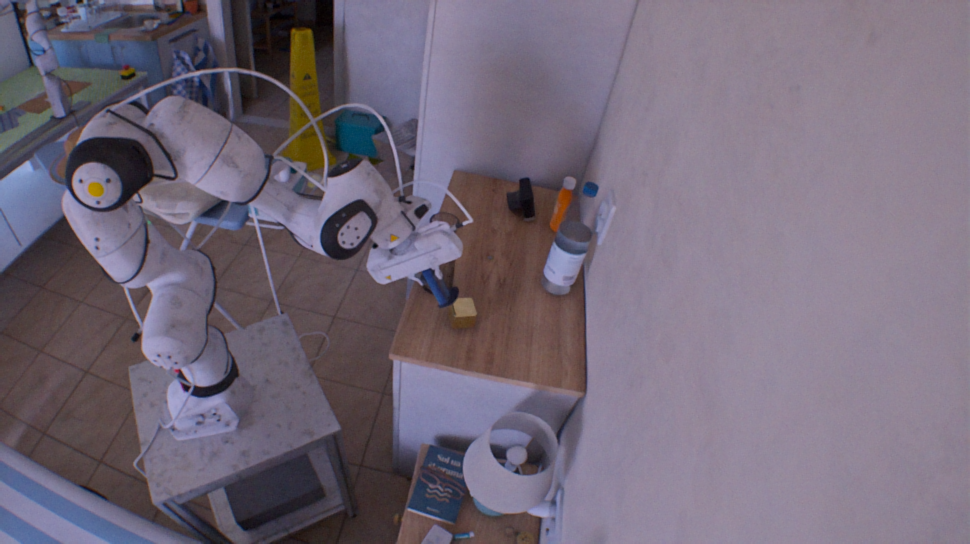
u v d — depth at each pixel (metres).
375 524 1.453
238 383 0.945
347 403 1.792
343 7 2.672
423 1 2.605
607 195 1.149
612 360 0.876
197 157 0.568
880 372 0.250
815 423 0.304
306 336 2.000
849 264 0.304
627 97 1.144
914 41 0.242
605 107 1.392
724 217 0.539
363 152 3.145
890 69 0.269
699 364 0.529
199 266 0.784
